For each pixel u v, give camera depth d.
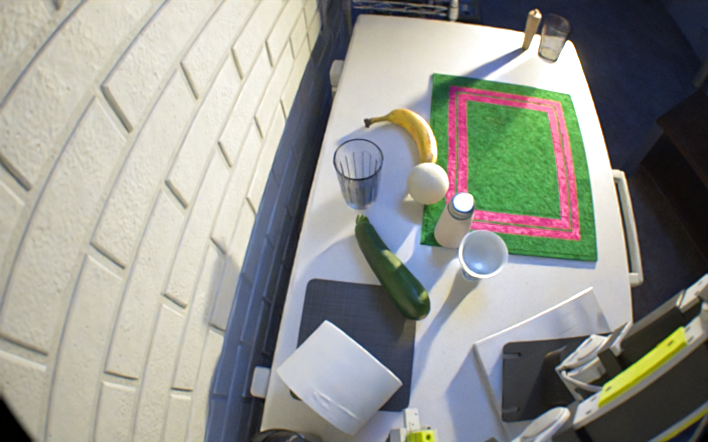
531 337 0.517
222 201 0.561
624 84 2.069
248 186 0.664
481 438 0.447
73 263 0.248
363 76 0.858
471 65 0.876
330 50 1.174
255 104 0.644
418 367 0.519
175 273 0.425
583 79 0.858
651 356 0.205
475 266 0.573
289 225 0.932
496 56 0.897
